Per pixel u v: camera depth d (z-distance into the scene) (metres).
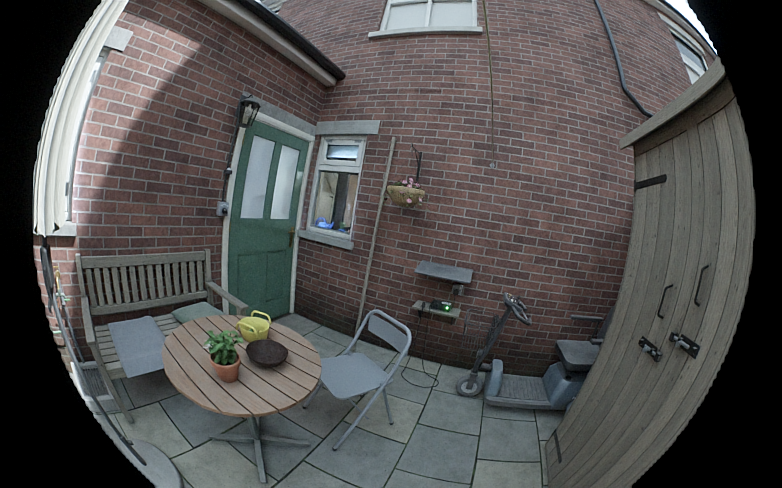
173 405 0.743
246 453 0.700
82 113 0.435
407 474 0.814
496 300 2.000
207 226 1.600
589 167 1.736
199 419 0.769
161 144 1.106
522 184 1.963
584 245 1.741
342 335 2.451
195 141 1.373
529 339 1.863
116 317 0.770
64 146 0.167
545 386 1.420
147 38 0.693
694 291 0.324
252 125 1.863
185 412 0.754
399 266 2.312
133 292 0.912
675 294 0.435
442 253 2.183
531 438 1.016
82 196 0.556
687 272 0.390
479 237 2.079
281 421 1.063
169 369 0.497
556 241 1.840
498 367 1.527
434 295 2.191
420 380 1.826
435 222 2.215
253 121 1.693
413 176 2.296
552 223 1.860
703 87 0.194
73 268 0.462
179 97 1.138
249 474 0.560
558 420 1.133
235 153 1.745
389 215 2.361
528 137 1.945
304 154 2.606
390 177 2.371
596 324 1.630
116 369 0.432
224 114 1.560
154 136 1.037
